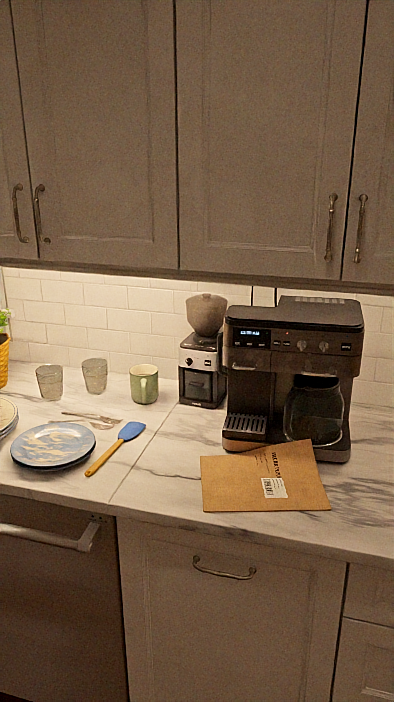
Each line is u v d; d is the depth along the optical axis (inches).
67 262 56.93
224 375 59.50
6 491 52.47
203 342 64.03
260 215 49.07
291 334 50.27
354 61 42.44
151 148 49.29
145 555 52.40
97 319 72.19
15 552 56.83
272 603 50.30
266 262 50.16
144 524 50.69
